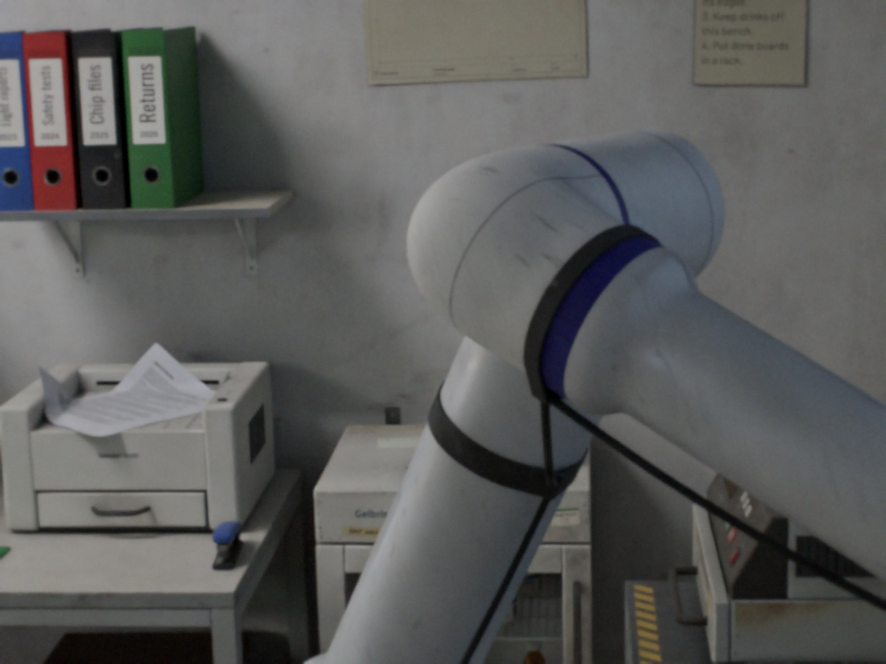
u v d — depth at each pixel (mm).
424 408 3535
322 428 3559
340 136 3440
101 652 3472
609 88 3384
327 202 3468
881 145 3367
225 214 3181
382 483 3109
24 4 3436
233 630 2851
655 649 2630
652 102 3383
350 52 3407
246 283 3512
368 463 3241
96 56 3150
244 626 3655
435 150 3432
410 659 1364
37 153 3193
